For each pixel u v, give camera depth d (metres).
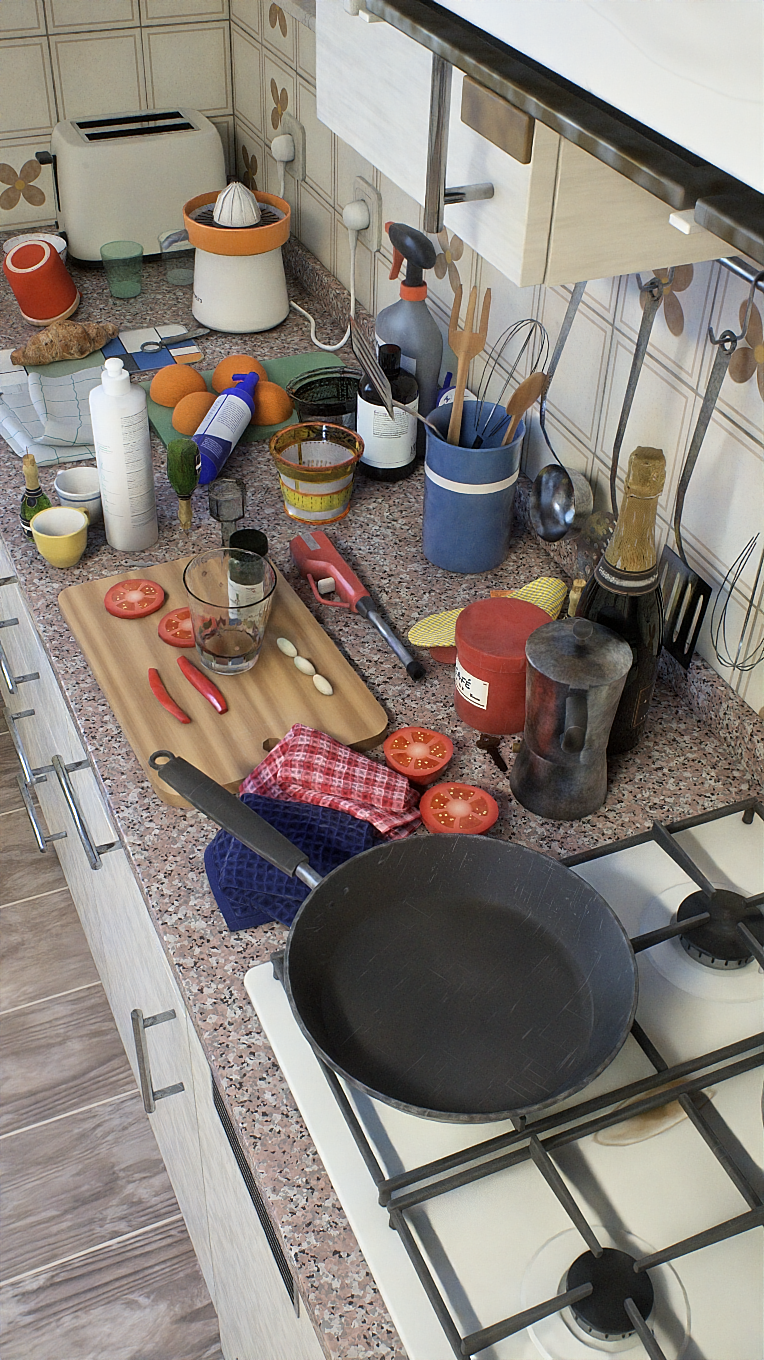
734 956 1.113
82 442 1.730
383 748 1.295
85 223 2.126
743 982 1.118
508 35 0.542
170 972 1.326
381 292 1.920
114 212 2.125
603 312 1.402
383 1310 0.914
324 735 1.278
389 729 1.359
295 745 1.264
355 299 2.004
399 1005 1.039
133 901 1.463
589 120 0.525
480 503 1.502
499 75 0.568
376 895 1.105
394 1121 1.014
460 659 1.334
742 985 1.115
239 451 1.761
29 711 2.013
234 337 2.009
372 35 0.936
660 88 0.460
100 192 2.100
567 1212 0.930
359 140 0.999
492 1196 0.970
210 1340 1.779
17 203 2.263
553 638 1.195
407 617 1.500
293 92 2.045
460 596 1.533
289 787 1.249
